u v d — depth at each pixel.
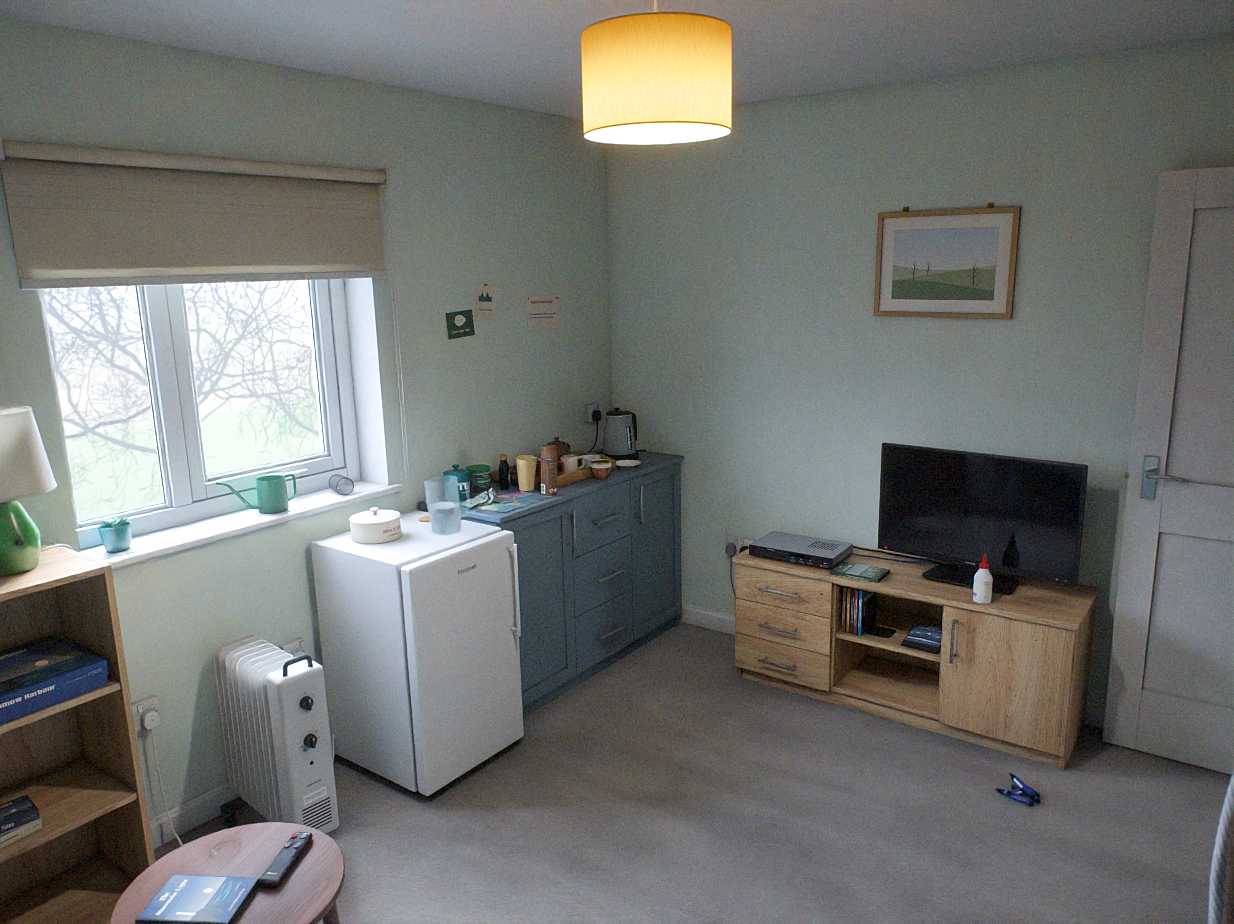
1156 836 2.735
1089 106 3.035
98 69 2.444
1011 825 2.805
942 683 3.278
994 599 3.189
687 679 3.844
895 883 2.559
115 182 2.496
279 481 3.040
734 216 3.902
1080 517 3.073
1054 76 3.081
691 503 4.317
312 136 2.988
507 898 2.537
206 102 2.691
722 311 4.023
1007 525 3.235
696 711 3.568
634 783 3.084
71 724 2.536
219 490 3.037
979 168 3.277
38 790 2.406
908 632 3.527
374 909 2.507
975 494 3.290
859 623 3.495
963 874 2.589
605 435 4.148
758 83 3.351
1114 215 3.050
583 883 2.591
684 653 4.101
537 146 3.861
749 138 3.794
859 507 3.802
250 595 2.986
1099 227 3.083
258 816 2.950
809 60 2.986
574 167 4.071
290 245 2.945
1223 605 2.966
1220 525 2.918
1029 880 2.557
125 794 2.378
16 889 2.467
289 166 2.872
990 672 3.164
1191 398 2.914
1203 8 2.466
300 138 2.953
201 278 2.709
